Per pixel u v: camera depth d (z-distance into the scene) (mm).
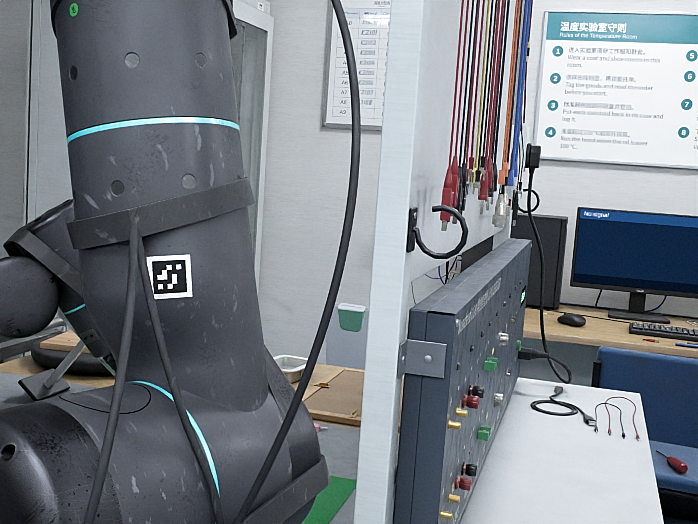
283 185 3934
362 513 793
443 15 882
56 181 3506
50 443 402
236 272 495
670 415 2354
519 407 1514
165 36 476
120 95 472
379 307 769
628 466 1242
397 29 740
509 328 1367
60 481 391
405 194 752
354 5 3741
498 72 1090
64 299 1067
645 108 3440
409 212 757
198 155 482
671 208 3463
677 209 3456
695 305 3472
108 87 473
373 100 3757
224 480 461
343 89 3791
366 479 789
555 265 3380
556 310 3405
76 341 1699
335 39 3780
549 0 3521
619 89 3461
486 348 1064
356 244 3860
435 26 848
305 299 3956
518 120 1381
